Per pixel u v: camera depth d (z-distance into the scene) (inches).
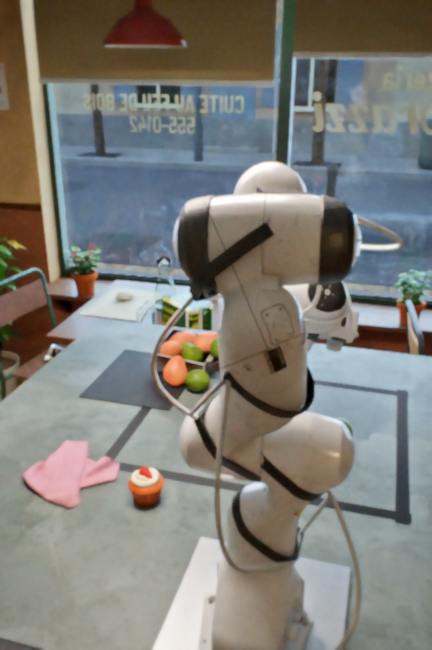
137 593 42.55
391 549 46.57
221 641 35.90
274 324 26.36
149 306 105.18
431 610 41.36
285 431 33.56
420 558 45.73
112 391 68.64
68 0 108.88
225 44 105.24
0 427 61.94
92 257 121.86
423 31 97.42
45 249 128.06
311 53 102.23
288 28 105.40
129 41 79.69
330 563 44.64
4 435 60.61
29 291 112.56
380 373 73.34
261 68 105.31
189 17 105.03
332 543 47.12
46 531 48.16
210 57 106.63
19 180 123.52
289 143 112.80
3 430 61.43
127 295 107.40
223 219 27.13
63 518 49.55
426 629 39.96
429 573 44.38
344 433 33.76
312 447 33.02
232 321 26.92
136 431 61.40
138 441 59.77
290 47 106.46
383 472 55.42
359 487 53.42
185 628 39.41
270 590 36.73
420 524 49.14
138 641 39.00
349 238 26.65
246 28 103.48
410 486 53.59
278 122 111.70
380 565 45.07
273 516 34.74
